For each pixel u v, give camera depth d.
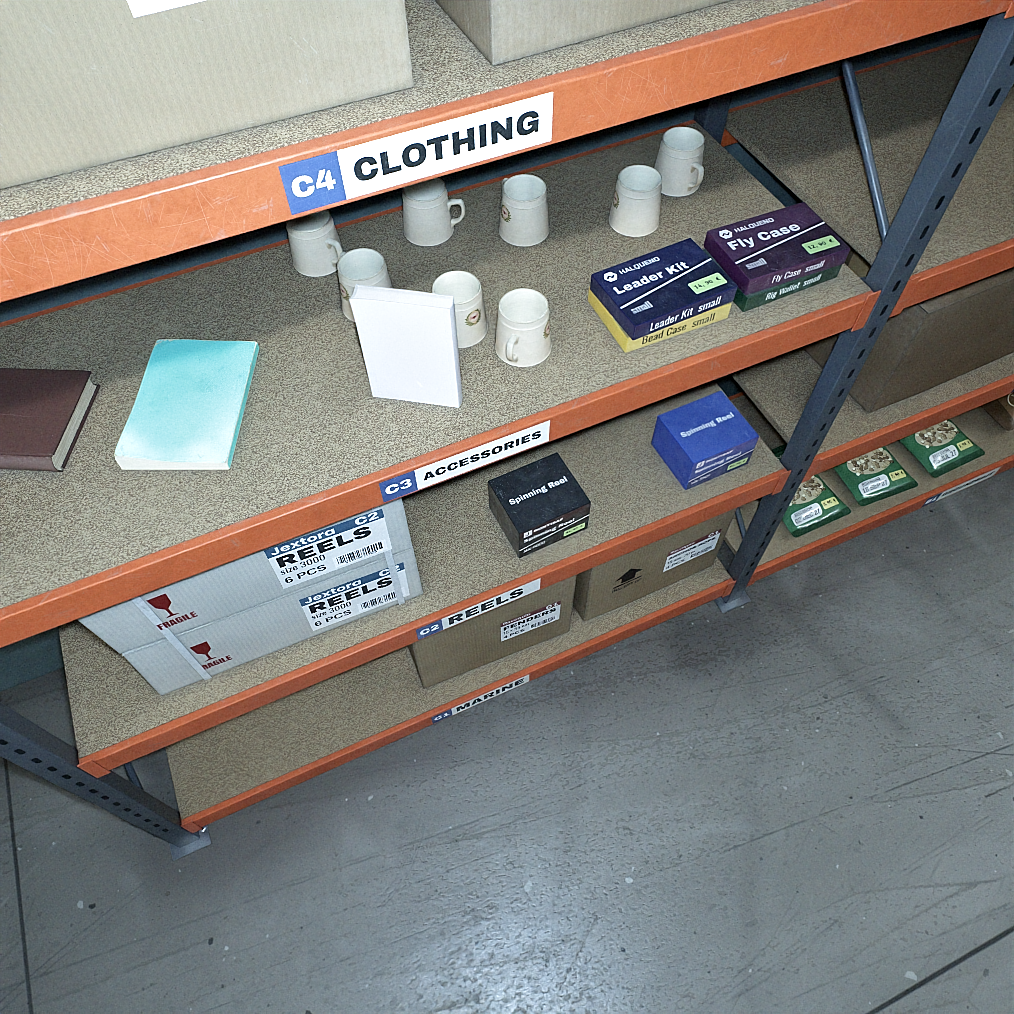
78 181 0.651
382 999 1.681
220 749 1.847
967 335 1.629
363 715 1.884
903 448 2.281
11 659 1.985
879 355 1.624
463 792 1.908
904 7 0.822
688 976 1.693
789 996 1.670
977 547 2.247
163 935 1.755
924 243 1.179
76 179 0.652
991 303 1.562
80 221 0.638
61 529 1.036
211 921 1.768
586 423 1.178
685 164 1.342
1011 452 2.266
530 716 2.007
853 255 1.585
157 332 1.231
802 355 1.825
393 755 1.960
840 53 0.833
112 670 1.438
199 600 1.224
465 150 0.734
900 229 1.161
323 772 1.869
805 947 1.718
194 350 1.182
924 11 0.837
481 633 1.784
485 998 1.678
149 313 1.254
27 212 0.630
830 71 1.616
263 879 1.813
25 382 1.135
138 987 1.703
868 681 2.039
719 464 1.602
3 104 0.599
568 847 1.837
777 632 2.118
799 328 1.223
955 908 1.754
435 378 1.092
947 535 2.271
